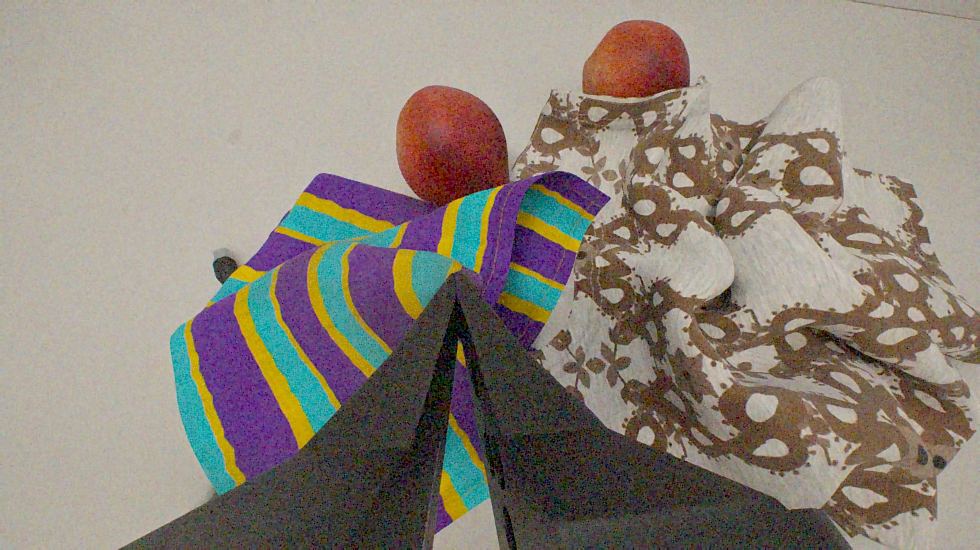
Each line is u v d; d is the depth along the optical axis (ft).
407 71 0.851
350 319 0.436
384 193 0.679
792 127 0.664
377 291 0.393
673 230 0.619
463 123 0.532
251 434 0.517
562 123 0.756
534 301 0.641
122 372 0.571
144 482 0.521
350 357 0.494
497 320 0.249
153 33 0.834
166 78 0.790
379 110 0.803
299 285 0.484
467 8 0.949
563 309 0.654
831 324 0.504
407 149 0.555
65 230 0.648
